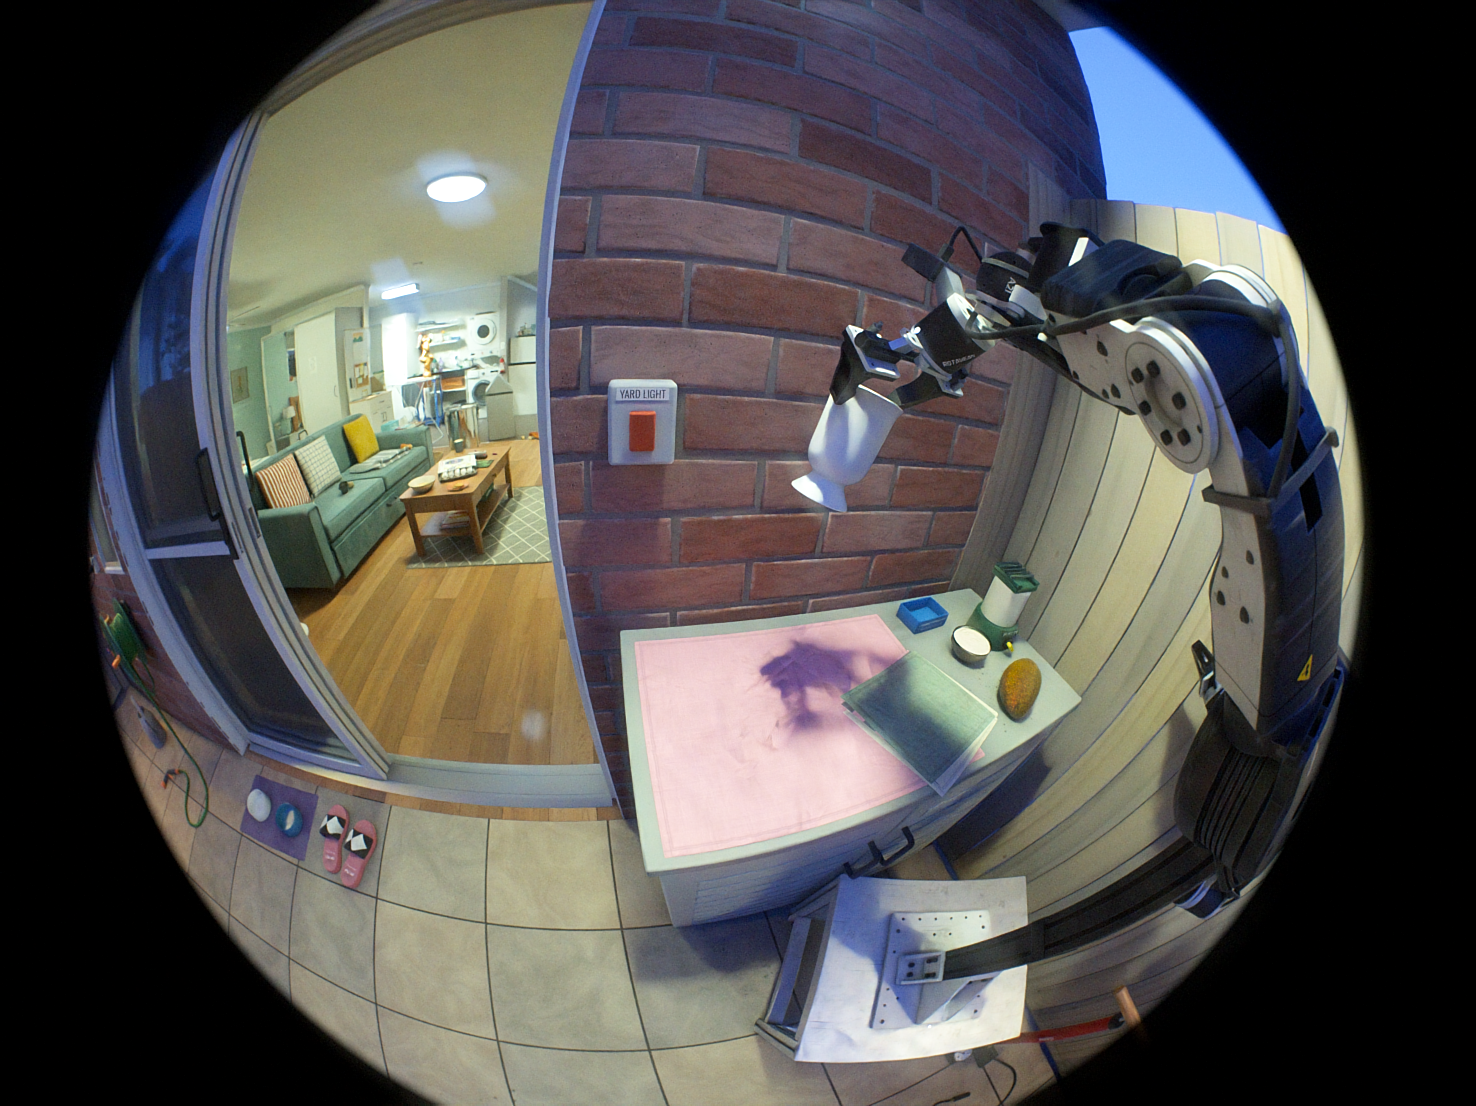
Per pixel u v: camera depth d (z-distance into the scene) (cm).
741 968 59.8
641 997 49.0
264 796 47.7
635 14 16.8
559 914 67.5
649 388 42.3
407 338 470.7
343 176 66.0
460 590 188.1
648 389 42.3
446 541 229.1
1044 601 68.5
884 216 40.4
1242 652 5.1
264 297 144.9
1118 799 38.9
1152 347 6.4
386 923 42.0
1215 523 28.4
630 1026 40.0
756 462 55.2
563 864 82.3
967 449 63.0
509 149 111.5
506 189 162.1
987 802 75.7
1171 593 37.7
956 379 34.5
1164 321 5.7
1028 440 66.0
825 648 61.1
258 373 236.0
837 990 32.4
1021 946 19.4
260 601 47.1
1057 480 64.4
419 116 55.3
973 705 49.4
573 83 26.3
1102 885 32.1
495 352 534.5
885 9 16.6
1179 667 33.8
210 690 46.4
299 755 71.5
